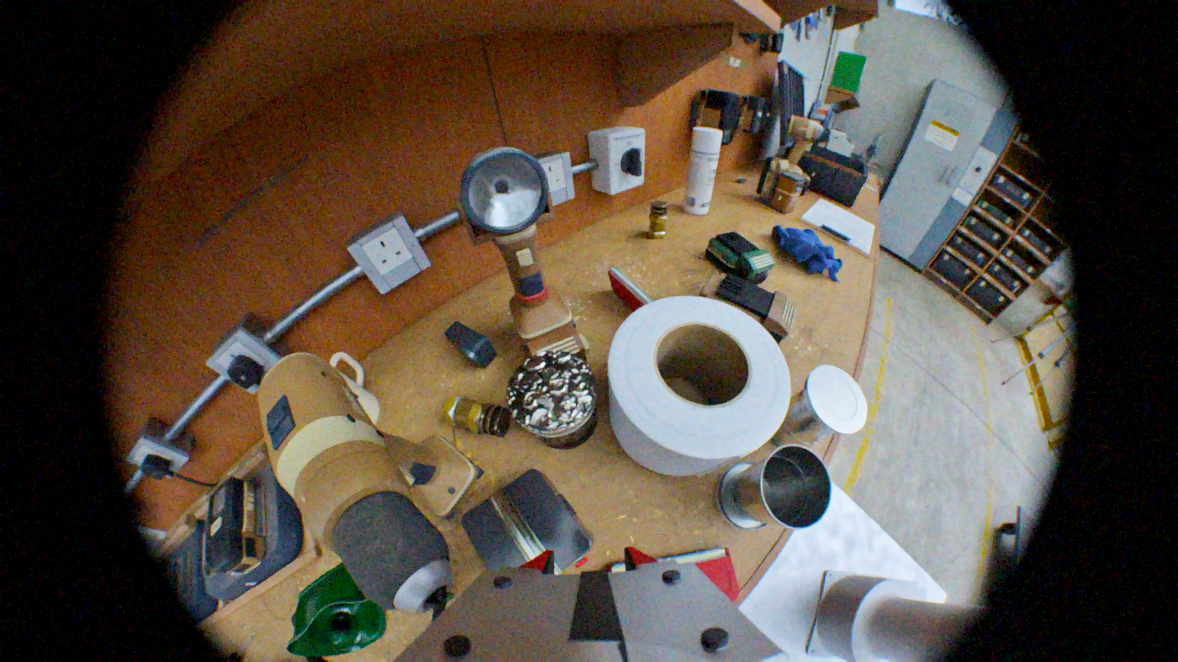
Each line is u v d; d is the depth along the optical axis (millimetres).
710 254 427
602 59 310
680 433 157
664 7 158
